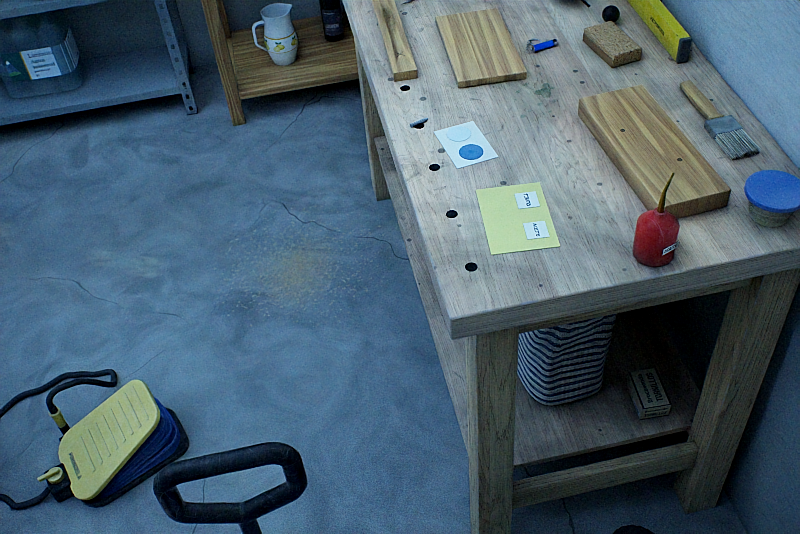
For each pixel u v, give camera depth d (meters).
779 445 1.659
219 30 2.776
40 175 2.920
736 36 1.524
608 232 1.330
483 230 1.352
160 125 3.072
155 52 3.187
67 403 2.248
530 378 1.821
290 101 3.119
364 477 2.040
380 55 1.716
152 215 2.739
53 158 2.981
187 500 2.028
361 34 1.775
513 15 1.787
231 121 3.059
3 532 2.000
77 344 2.386
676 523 1.907
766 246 1.288
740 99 1.541
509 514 1.746
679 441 2.050
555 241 1.323
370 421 2.148
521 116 1.548
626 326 1.987
